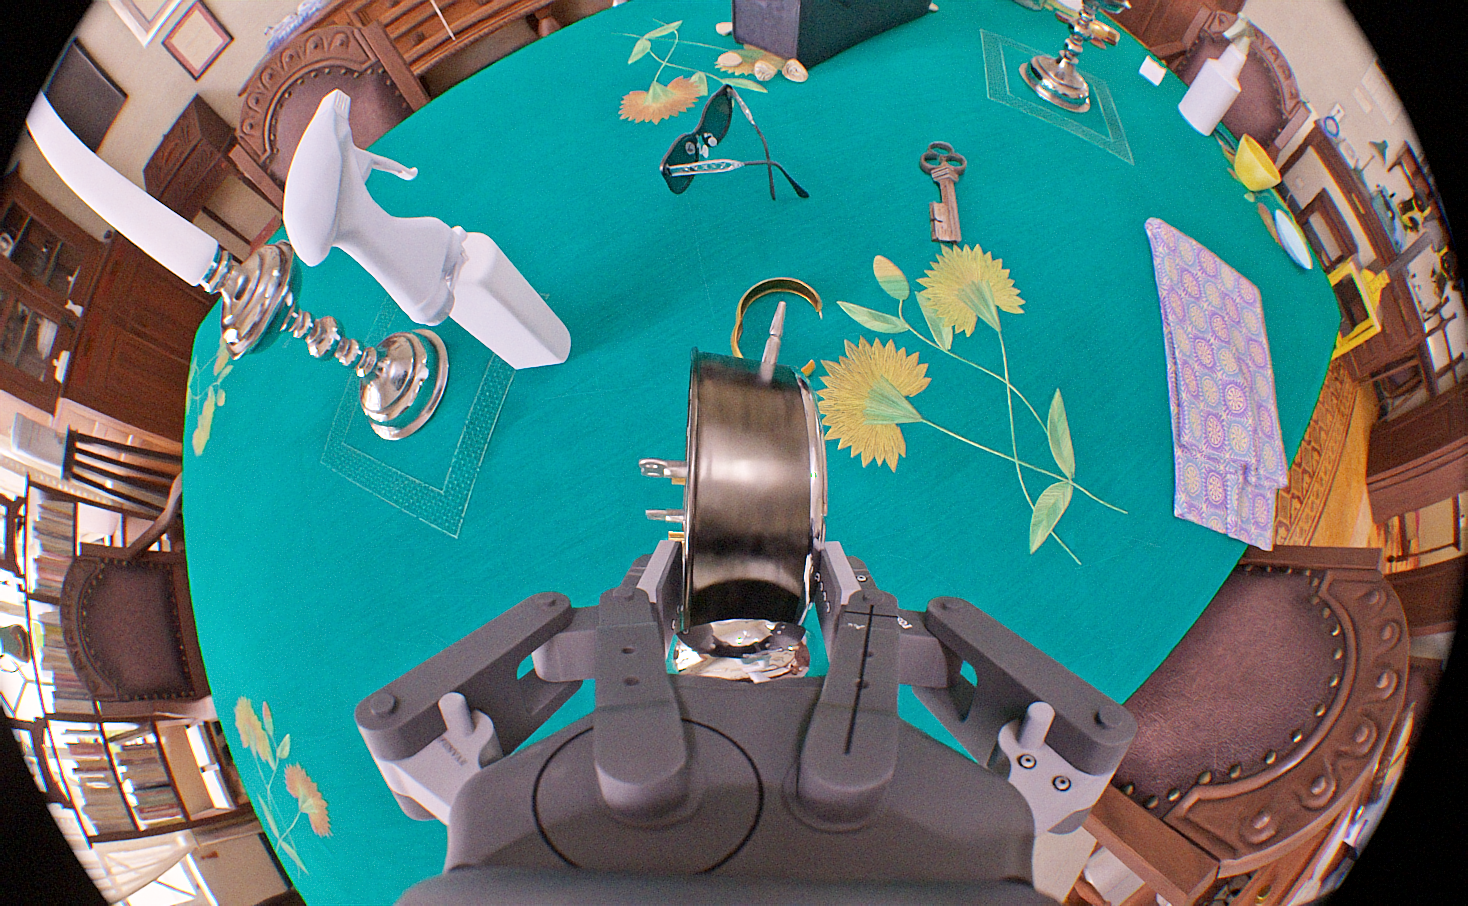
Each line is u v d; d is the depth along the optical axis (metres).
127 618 0.388
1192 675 0.235
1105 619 0.268
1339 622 0.106
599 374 0.364
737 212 0.389
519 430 0.360
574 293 0.386
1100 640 0.264
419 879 0.263
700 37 0.478
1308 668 0.114
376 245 0.169
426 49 1.055
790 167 0.397
